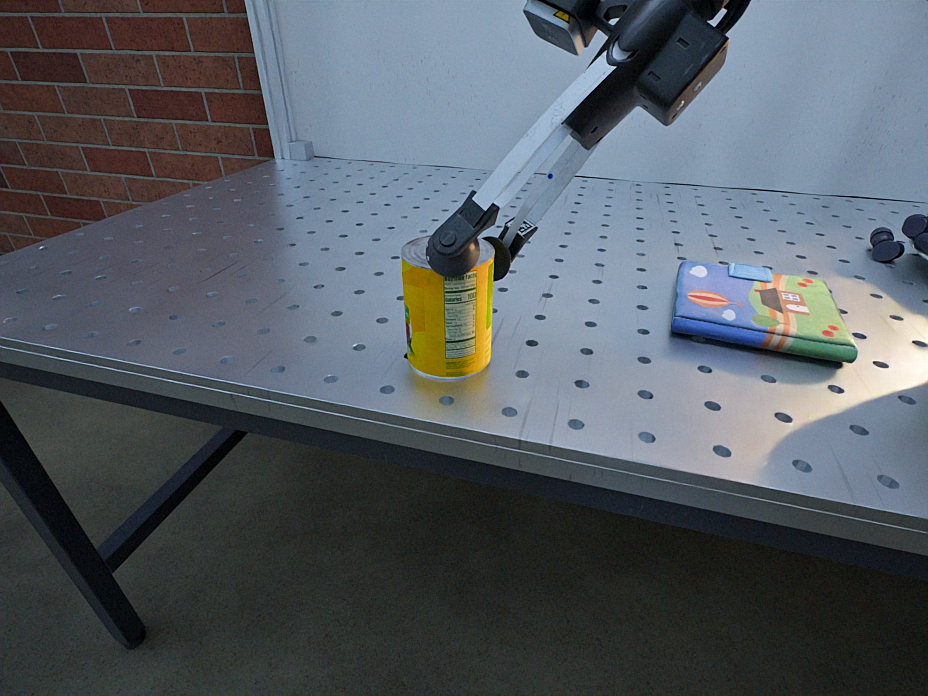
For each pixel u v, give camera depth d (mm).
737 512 345
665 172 970
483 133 1020
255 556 1061
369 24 976
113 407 1471
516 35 915
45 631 926
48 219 1551
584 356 455
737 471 337
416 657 893
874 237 681
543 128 321
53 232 1575
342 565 1045
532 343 481
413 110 1033
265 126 1207
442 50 966
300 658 890
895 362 451
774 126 888
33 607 964
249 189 914
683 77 313
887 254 644
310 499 1190
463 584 1012
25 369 512
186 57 1168
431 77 994
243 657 891
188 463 991
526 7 345
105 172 1401
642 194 909
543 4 340
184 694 840
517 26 907
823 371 438
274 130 1095
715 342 477
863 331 498
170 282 579
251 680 859
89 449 1324
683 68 312
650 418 383
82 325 494
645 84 322
